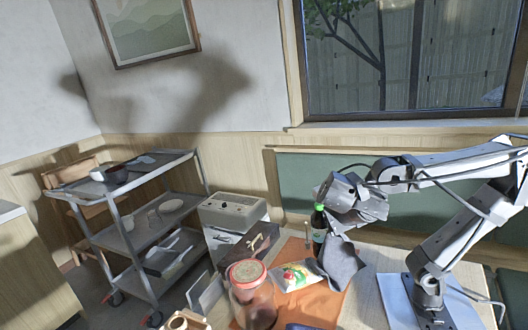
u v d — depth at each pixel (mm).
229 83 1490
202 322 672
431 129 1081
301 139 1421
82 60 2040
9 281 1326
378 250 869
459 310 624
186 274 1944
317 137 1372
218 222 1566
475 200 542
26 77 1863
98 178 1447
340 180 520
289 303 732
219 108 1598
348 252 751
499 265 1134
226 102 1555
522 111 1018
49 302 1486
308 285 780
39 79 1928
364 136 1247
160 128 1931
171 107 1788
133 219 1682
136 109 1972
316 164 1345
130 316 1661
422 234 1296
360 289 739
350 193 528
